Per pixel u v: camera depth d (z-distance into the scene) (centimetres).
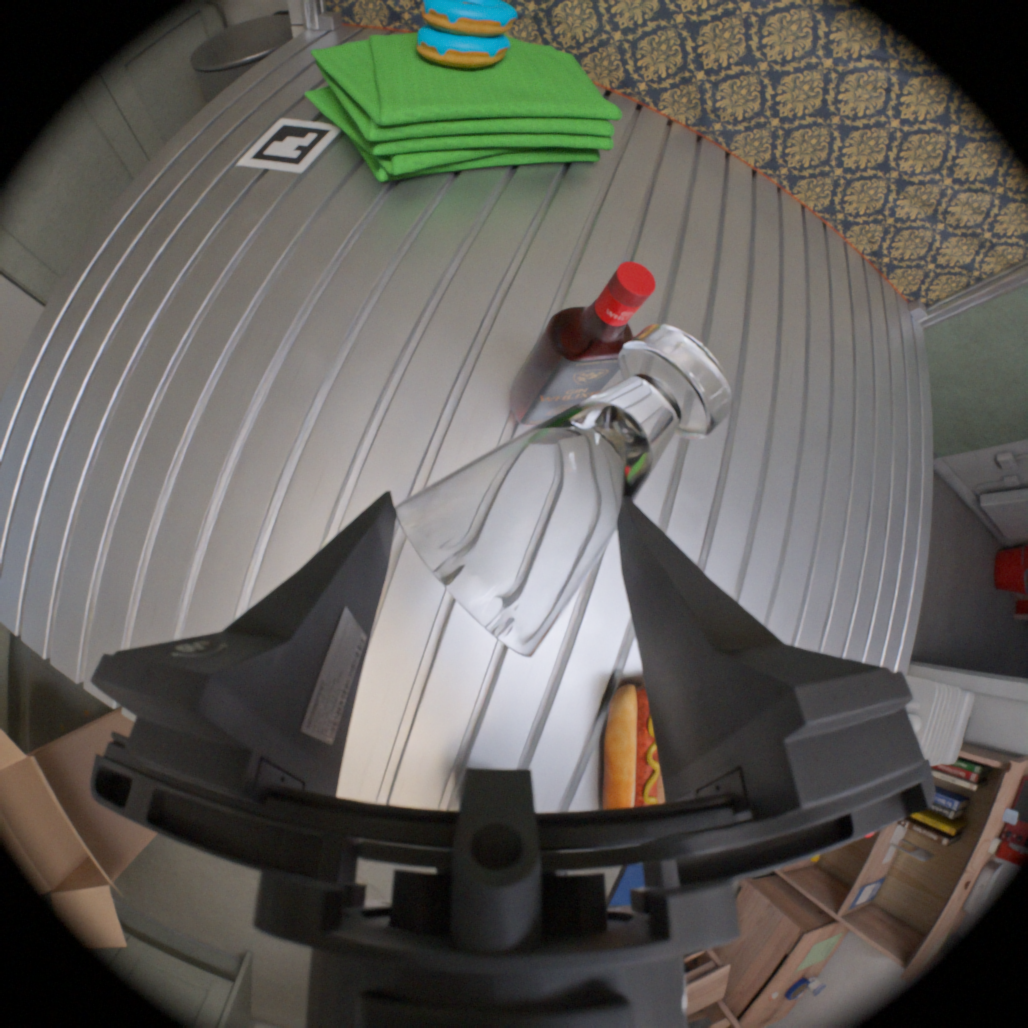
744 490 37.8
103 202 55.2
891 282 50.6
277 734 6.2
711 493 36.9
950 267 39.7
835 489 41.1
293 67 32.0
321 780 7.7
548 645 32.5
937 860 68.6
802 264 44.5
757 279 41.7
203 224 28.9
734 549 37.0
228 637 6.4
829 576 39.8
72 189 44.0
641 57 34.5
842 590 40.2
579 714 32.5
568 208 37.0
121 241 26.6
